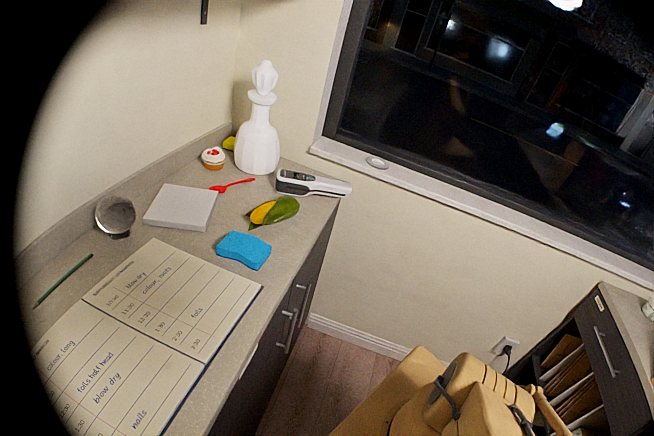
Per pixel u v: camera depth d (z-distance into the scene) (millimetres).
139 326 479
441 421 387
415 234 1165
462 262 1197
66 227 530
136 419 380
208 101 871
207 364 482
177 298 540
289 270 689
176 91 724
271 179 938
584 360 1119
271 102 822
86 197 573
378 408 563
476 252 1157
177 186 758
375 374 1535
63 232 526
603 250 1118
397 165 1108
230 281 604
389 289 1362
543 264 1126
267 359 790
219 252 650
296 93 948
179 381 439
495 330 1379
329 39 839
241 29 861
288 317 897
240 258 654
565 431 314
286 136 1039
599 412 931
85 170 548
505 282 1211
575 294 1175
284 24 834
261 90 802
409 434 447
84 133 514
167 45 630
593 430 1005
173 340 482
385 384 607
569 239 1087
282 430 1218
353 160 1033
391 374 628
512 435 279
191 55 721
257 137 856
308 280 1046
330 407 1349
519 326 1336
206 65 794
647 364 804
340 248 1281
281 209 762
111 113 560
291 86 938
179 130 796
